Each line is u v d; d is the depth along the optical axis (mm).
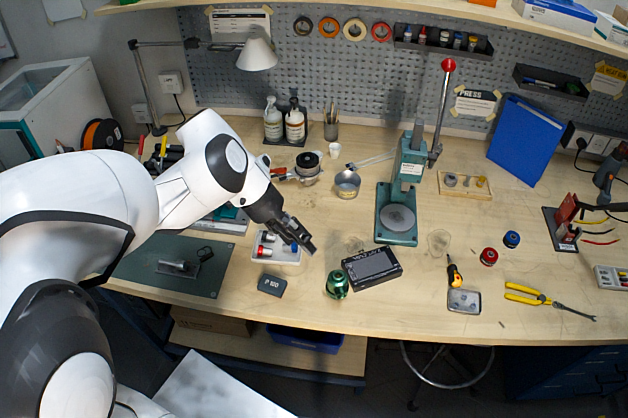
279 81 1209
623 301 792
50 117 985
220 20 1056
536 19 725
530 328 769
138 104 1369
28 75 1185
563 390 1187
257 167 620
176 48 1178
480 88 1097
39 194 201
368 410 1437
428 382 1289
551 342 754
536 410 1364
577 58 927
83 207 231
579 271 872
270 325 1402
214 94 1283
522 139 1047
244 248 946
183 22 1071
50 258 203
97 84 1196
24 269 186
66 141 1083
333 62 1126
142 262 907
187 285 864
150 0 818
